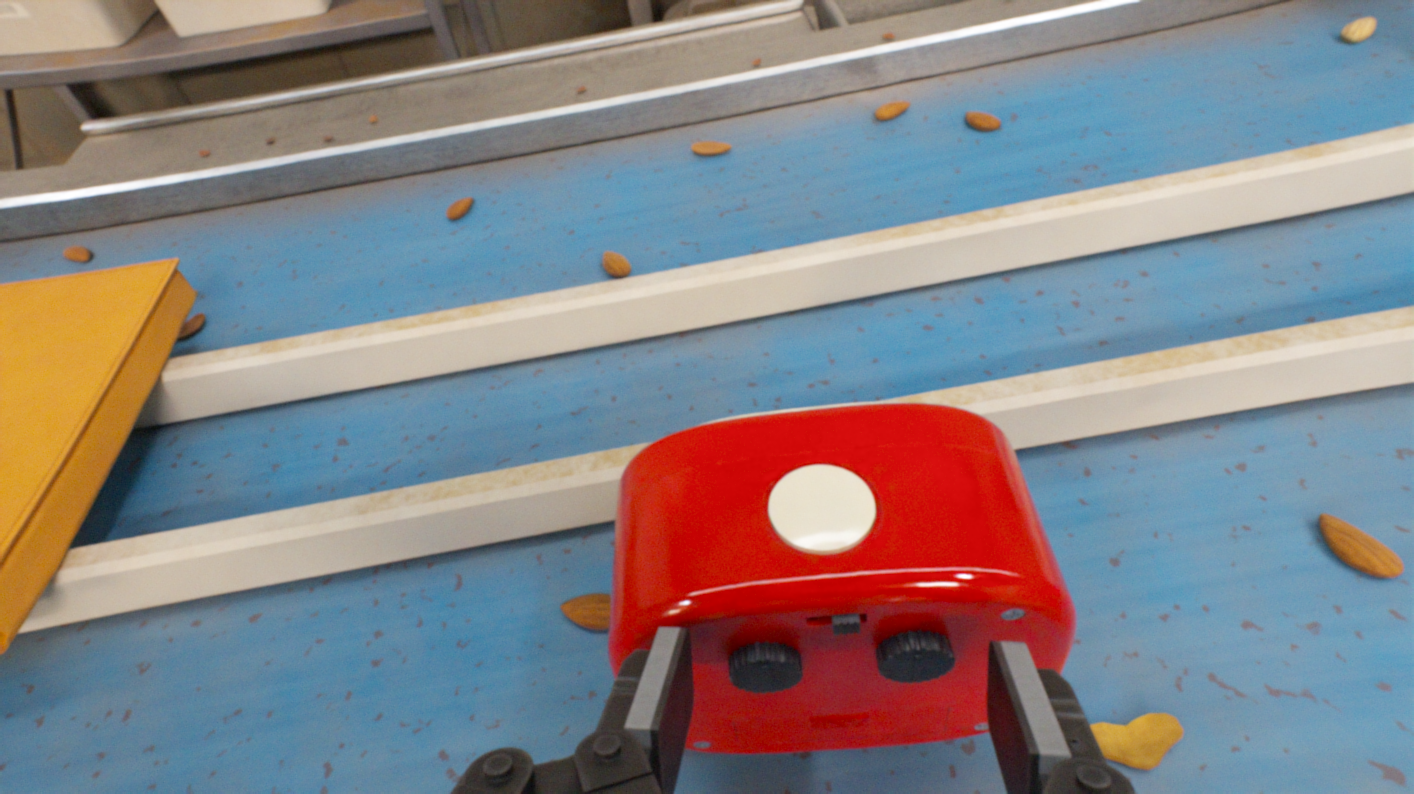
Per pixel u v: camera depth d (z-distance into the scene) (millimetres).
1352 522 287
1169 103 480
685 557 200
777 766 255
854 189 465
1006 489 208
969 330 375
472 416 380
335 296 461
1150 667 261
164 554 307
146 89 2135
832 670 211
